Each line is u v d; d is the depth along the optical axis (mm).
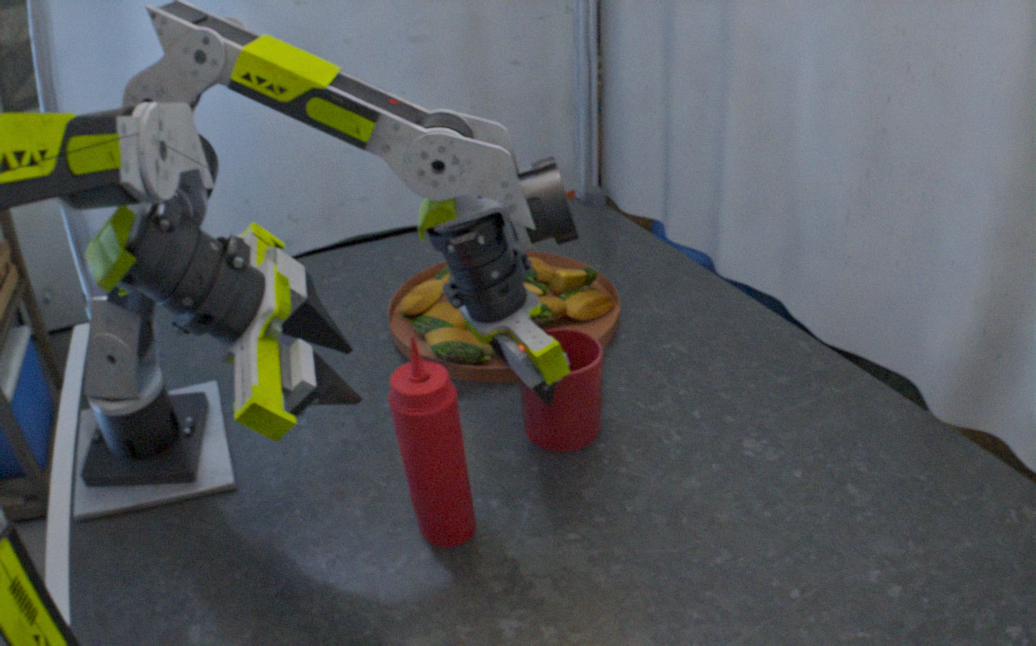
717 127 1013
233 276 408
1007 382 652
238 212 1050
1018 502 574
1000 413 665
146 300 590
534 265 999
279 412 383
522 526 606
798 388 787
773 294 981
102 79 864
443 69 1133
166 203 375
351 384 800
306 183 1090
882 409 739
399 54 1095
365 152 1133
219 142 1000
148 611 459
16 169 198
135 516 562
